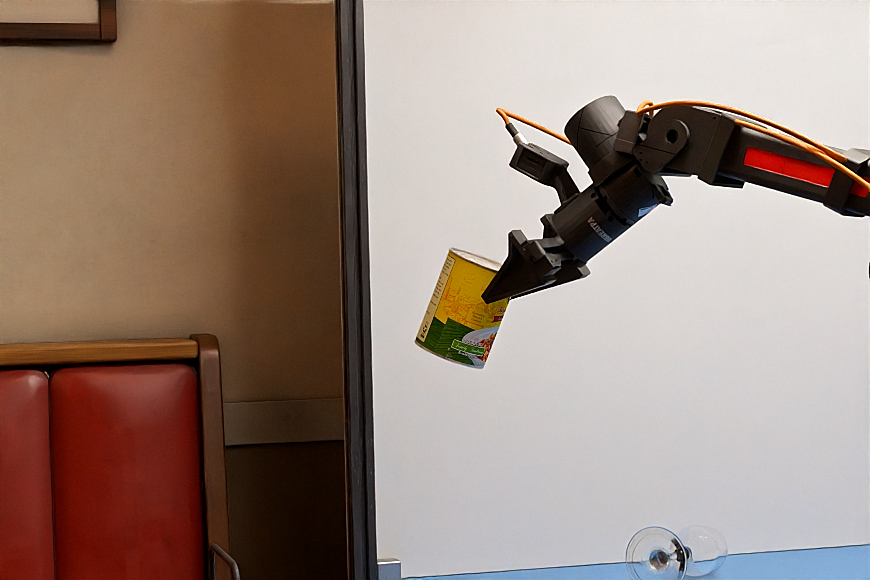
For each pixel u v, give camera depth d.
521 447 2.169
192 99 2.415
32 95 2.359
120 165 2.391
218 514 2.268
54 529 2.233
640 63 2.204
